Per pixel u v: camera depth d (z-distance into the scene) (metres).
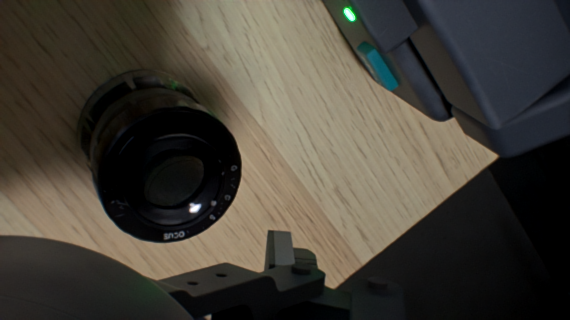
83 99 0.416
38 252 0.143
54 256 0.143
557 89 0.348
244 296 0.204
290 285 0.219
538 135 0.356
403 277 1.671
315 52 0.447
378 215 0.495
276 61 0.442
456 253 1.693
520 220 1.716
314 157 0.468
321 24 0.443
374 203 0.491
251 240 0.473
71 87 0.413
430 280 1.695
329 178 0.476
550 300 1.817
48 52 0.404
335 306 0.223
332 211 0.484
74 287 0.133
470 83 0.335
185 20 0.419
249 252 0.475
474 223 1.682
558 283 1.807
